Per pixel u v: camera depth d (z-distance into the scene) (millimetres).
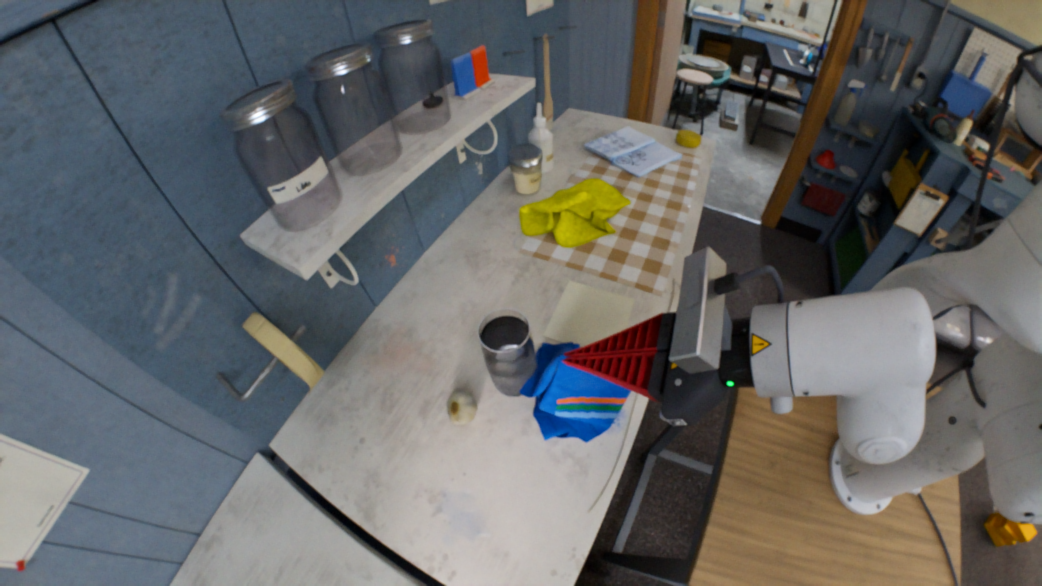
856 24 1046
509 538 385
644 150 911
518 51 671
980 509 839
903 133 1210
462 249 703
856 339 187
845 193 1643
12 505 124
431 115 491
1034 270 93
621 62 1538
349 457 448
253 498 397
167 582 287
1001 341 186
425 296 631
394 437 469
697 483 1175
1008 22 630
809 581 301
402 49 459
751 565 328
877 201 1427
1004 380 168
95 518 205
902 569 276
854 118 1356
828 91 1334
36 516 143
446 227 739
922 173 1107
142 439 270
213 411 352
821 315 211
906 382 167
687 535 1059
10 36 81
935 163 899
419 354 556
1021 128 113
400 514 401
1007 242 110
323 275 479
